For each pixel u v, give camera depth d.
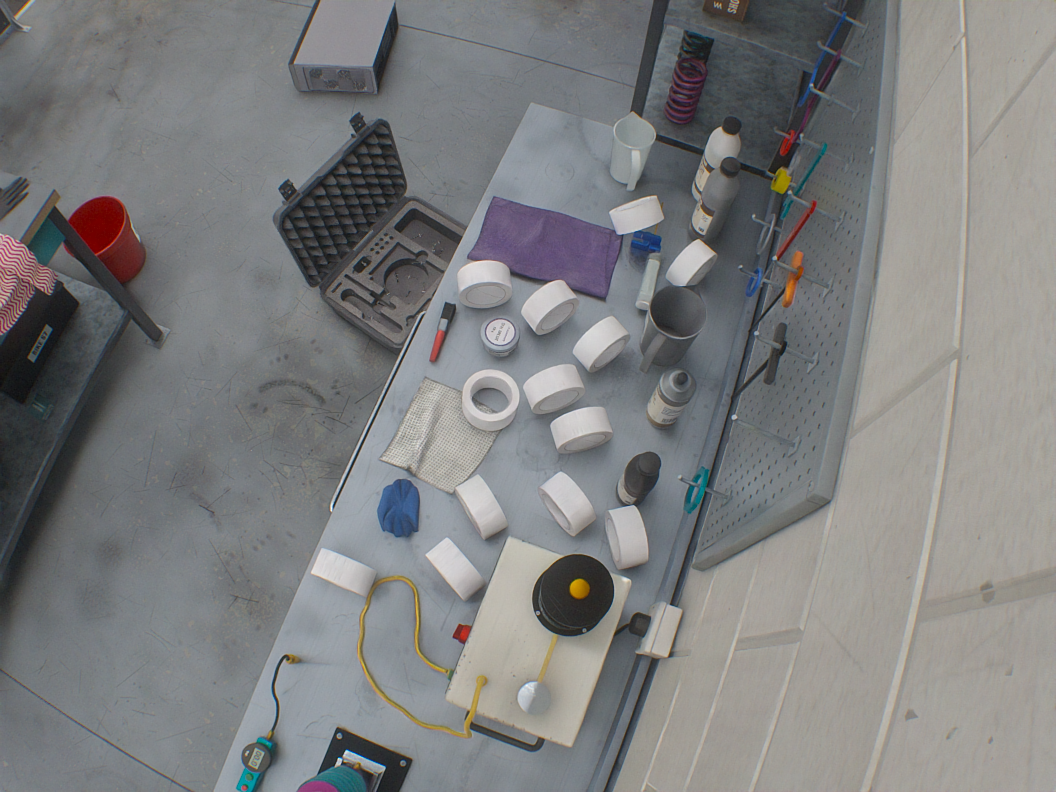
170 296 2.520
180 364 2.421
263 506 2.246
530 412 1.421
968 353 0.467
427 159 2.752
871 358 0.678
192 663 2.054
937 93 0.677
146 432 2.326
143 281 2.543
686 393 1.268
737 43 1.379
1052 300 0.366
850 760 0.415
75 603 2.101
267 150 2.769
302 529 2.222
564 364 1.350
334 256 2.381
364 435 1.496
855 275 0.749
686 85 1.598
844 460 0.669
